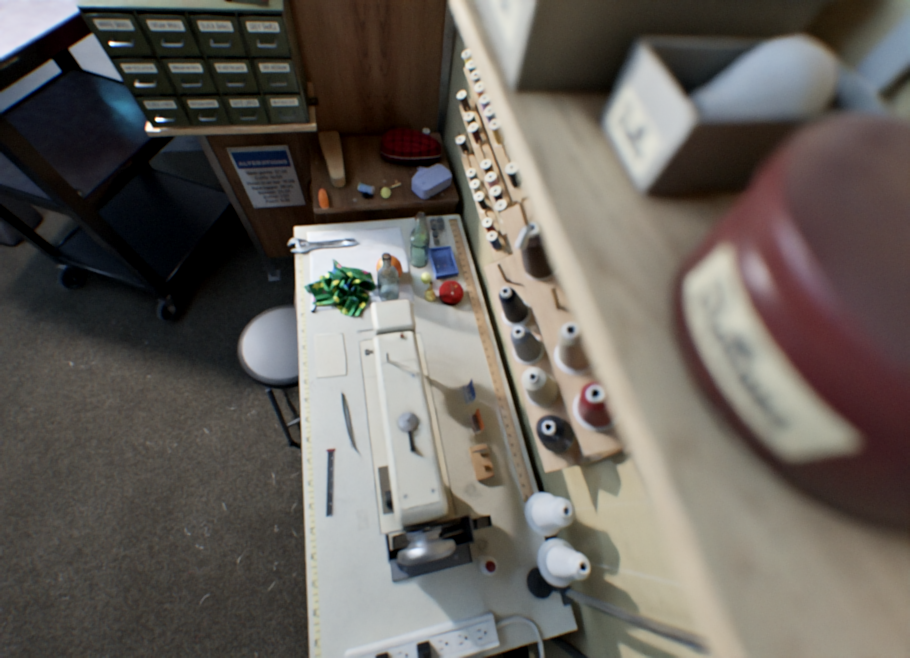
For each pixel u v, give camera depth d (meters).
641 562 0.597
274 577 1.413
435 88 1.302
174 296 1.889
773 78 0.214
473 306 1.133
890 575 0.149
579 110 0.270
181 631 1.316
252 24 0.873
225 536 1.455
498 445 0.959
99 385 1.659
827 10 0.279
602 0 0.230
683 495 0.155
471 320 1.117
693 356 0.174
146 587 1.361
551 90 0.275
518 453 0.950
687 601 0.508
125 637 1.294
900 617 0.143
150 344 1.766
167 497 1.494
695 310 0.173
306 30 1.084
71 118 1.443
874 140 0.155
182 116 1.016
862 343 0.111
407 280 1.156
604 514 0.687
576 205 0.226
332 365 1.008
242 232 2.108
